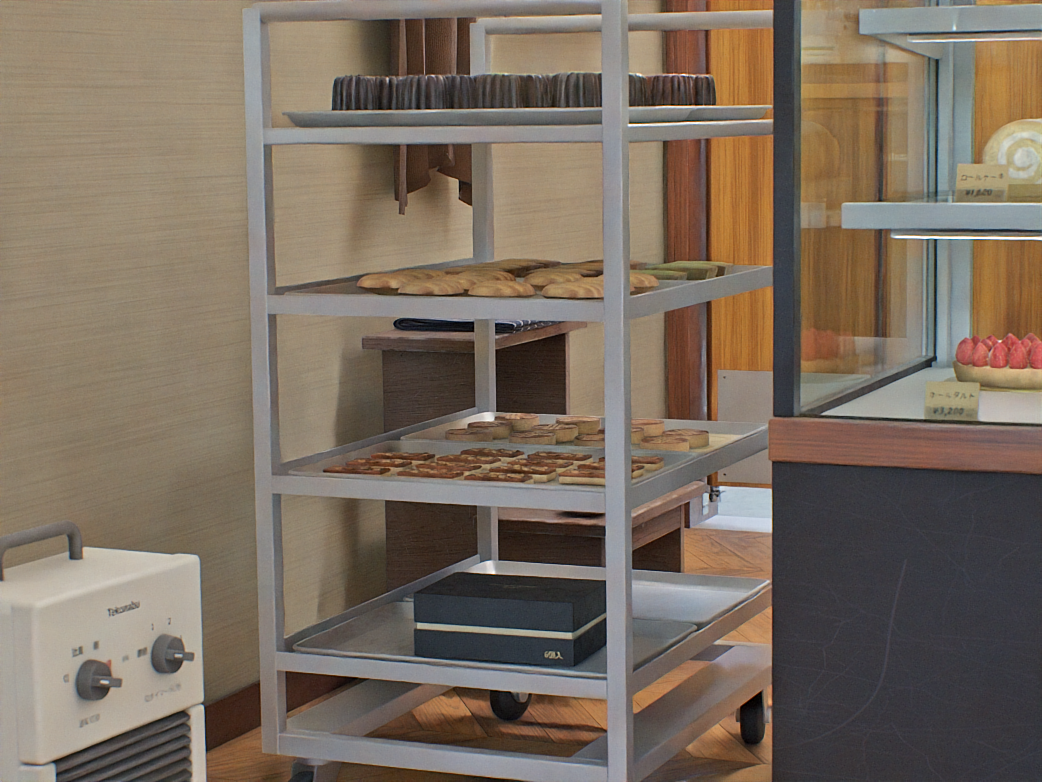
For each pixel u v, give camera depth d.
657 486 2.591
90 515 2.839
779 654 2.397
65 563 2.333
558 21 3.104
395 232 3.561
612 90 2.450
